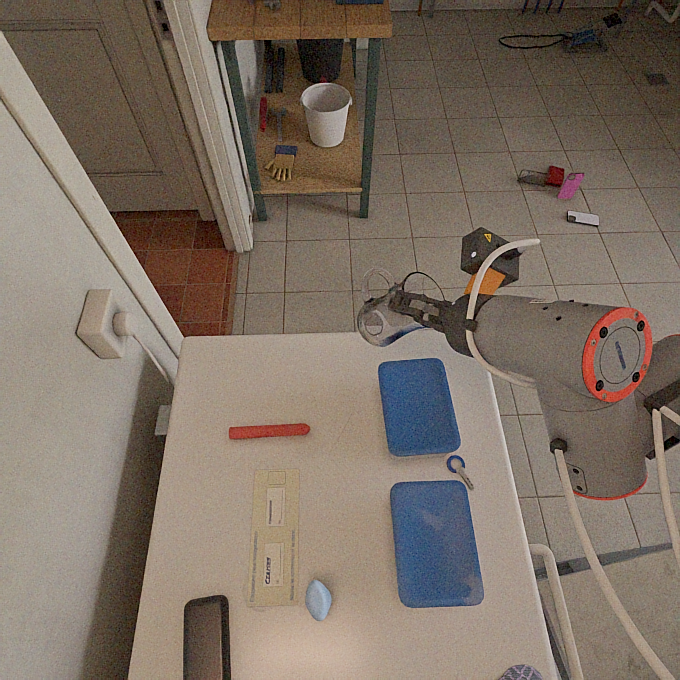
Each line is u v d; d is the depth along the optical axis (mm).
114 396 770
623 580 727
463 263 530
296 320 1934
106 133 1873
